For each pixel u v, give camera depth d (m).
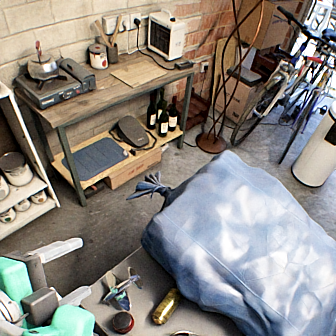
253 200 0.840
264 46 2.290
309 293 0.742
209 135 2.457
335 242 0.872
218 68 2.476
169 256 0.740
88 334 0.289
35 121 1.472
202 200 0.802
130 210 1.916
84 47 1.449
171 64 1.678
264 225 0.816
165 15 1.555
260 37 2.207
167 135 2.109
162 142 2.056
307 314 0.723
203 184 0.829
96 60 1.462
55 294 0.299
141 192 1.061
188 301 0.894
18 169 1.467
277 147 2.601
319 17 5.559
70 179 1.724
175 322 0.851
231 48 2.440
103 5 1.347
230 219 0.798
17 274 0.271
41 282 0.302
